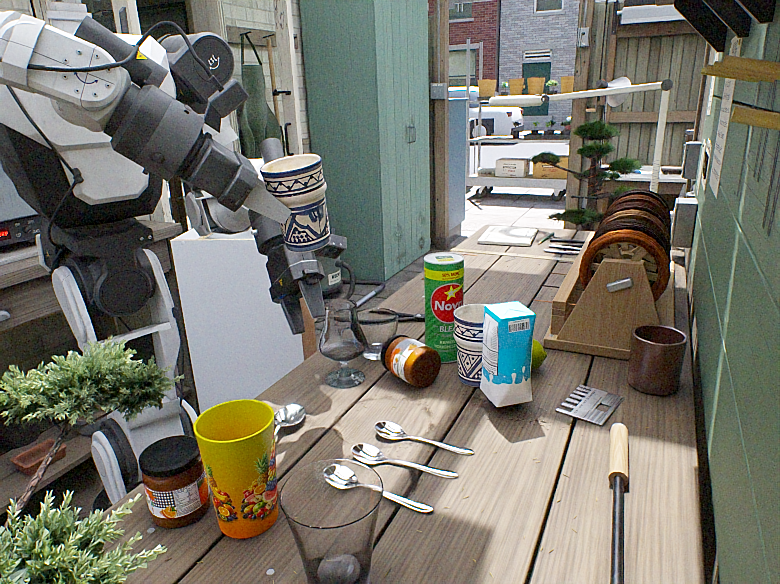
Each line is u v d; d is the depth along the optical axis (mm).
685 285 1282
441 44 4294
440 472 678
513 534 583
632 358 845
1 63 527
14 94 783
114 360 383
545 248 1615
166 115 617
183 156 632
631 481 655
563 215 1968
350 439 753
